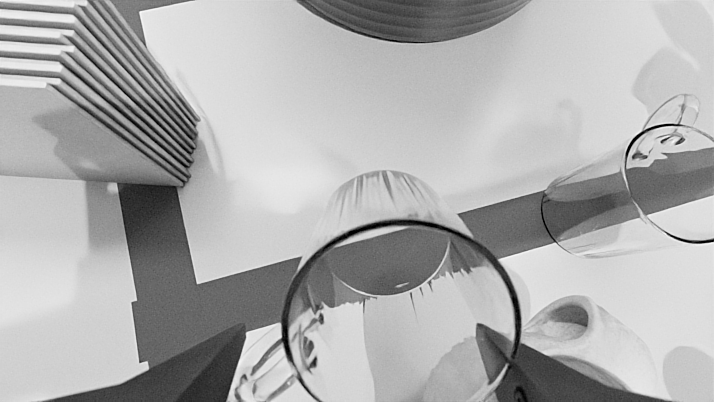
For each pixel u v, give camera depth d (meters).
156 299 0.236
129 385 0.087
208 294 0.238
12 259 0.238
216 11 0.291
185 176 0.254
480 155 0.271
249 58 0.282
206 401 0.097
